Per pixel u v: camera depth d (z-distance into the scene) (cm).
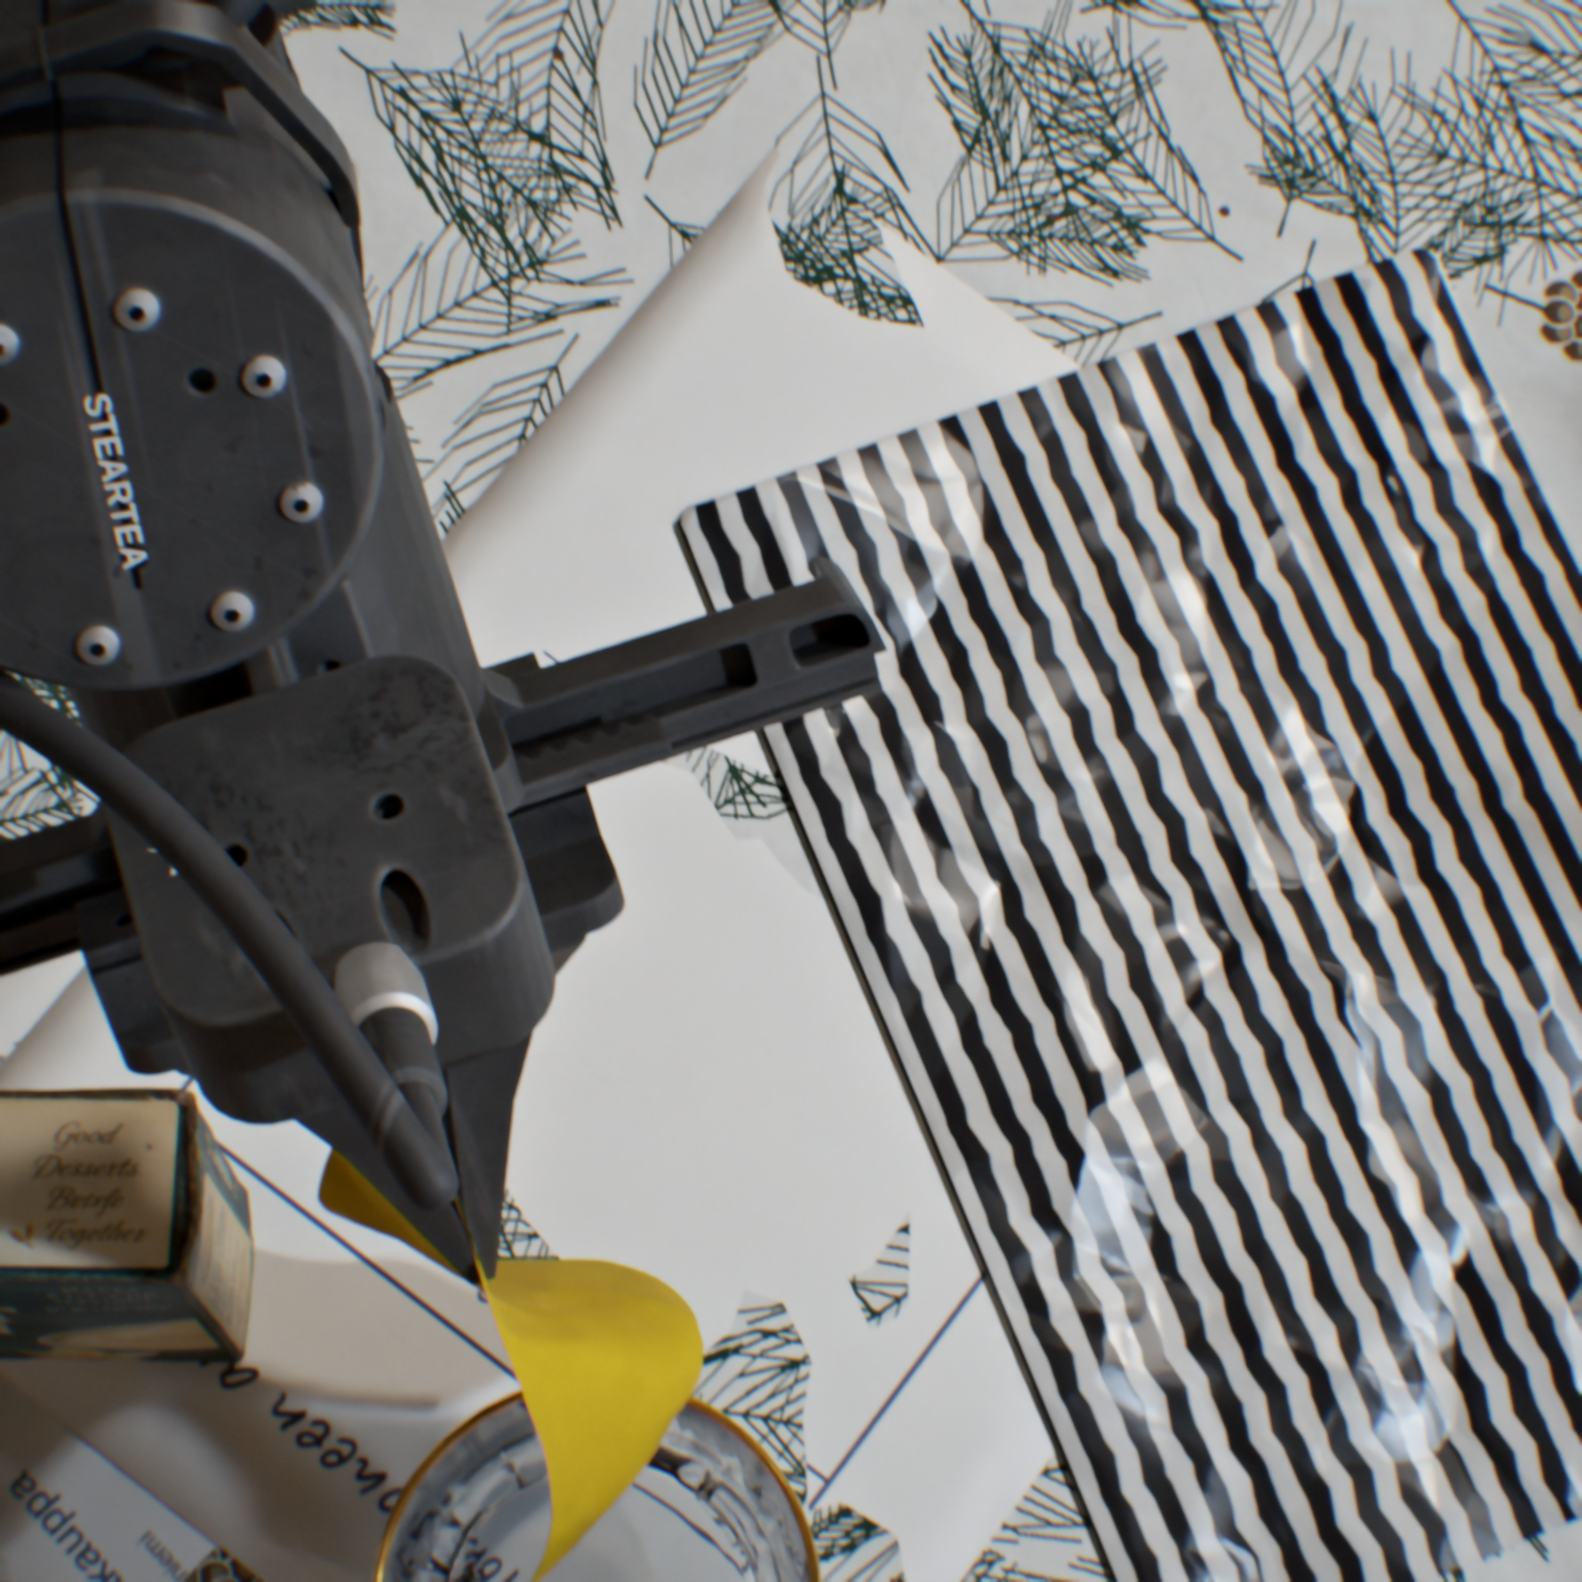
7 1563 69.7
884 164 78.3
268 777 45.6
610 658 54.4
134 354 41.3
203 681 49.7
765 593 75.3
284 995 40.9
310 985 40.9
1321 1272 72.0
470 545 75.6
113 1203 62.8
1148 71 79.2
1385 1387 71.5
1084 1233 72.1
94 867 53.7
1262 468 76.6
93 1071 72.3
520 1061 55.6
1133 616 75.6
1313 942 73.8
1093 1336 71.5
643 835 74.0
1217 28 79.5
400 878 44.7
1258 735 75.0
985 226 78.0
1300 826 74.5
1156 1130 72.7
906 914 73.6
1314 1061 73.2
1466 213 78.5
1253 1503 70.8
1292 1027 73.3
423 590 51.3
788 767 74.4
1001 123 78.7
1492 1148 72.9
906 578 75.6
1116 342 77.4
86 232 40.5
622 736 53.6
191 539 42.5
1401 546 76.2
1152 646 75.4
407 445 51.3
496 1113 56.1
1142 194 78.3
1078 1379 71.2
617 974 73.3
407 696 46.1
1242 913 73.9
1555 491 76.8
